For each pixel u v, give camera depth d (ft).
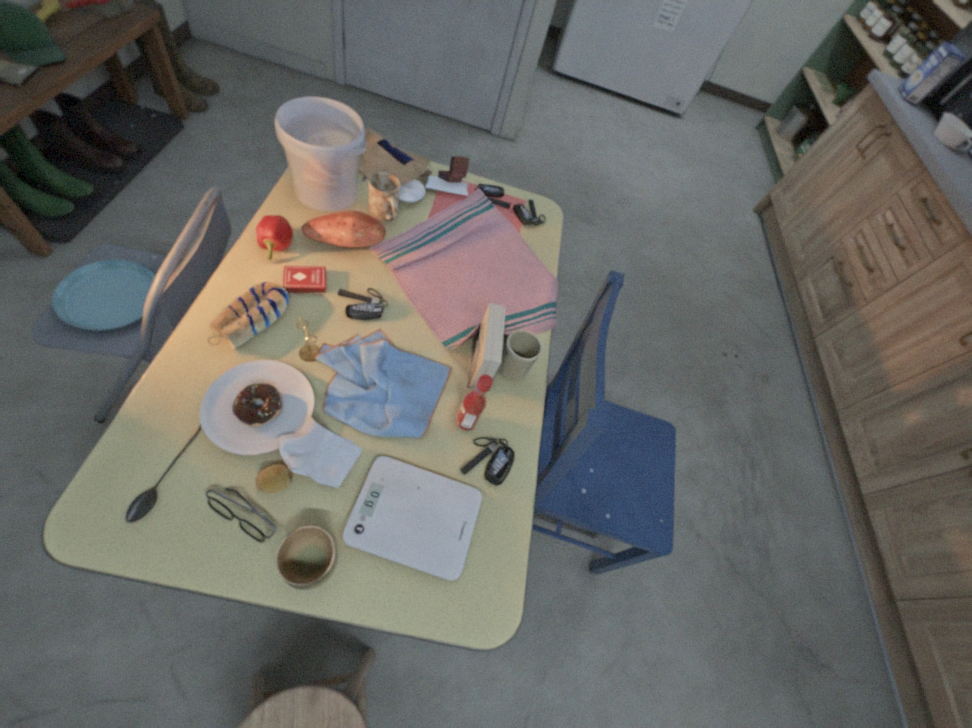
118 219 6.170
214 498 2.358
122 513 2.339
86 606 4.008
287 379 2.887
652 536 3.973
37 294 5.371
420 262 3.696
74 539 2.238
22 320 5.173
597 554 5.290
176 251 3.093
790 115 11.192
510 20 7.621
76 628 3.918
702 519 5.837
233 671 4.008
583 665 4.660
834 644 5.380
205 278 3.546
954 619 4.730
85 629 3.928
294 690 2.898
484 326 3.105
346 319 3.261
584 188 9.047
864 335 6.599
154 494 2.404
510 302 3.695
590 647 4.762
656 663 4.828
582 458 4.214
